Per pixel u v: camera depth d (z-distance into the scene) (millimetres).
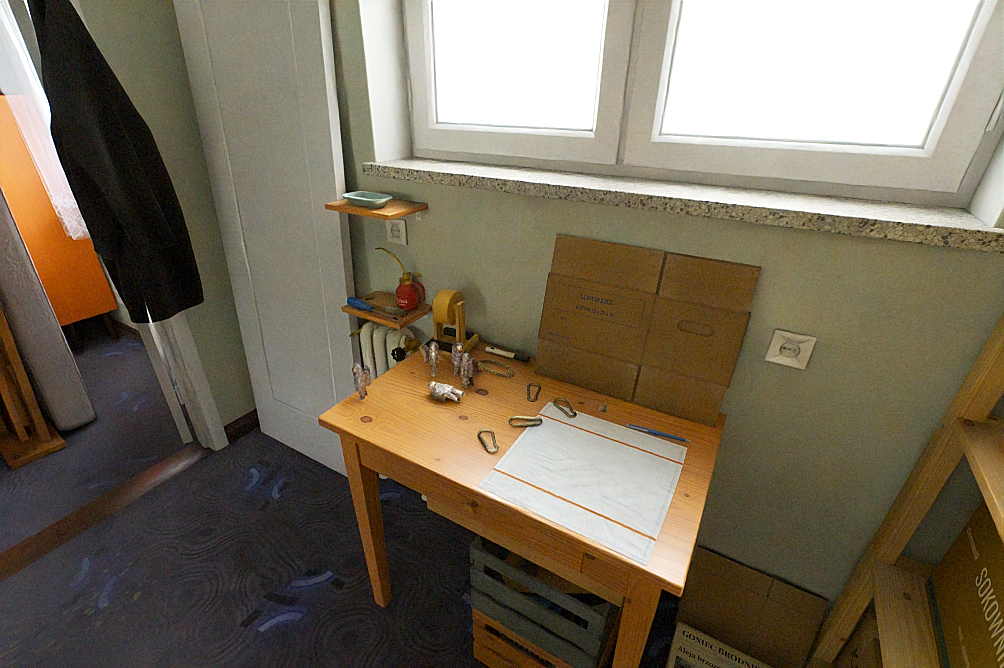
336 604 1484
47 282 2590
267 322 1888
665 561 787
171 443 2144
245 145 1584
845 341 971
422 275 1507
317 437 1977
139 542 1679
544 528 859
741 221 950
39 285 1975
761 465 1177
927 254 848
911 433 978
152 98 1578
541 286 1294
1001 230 774
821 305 967
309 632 1407
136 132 1478
